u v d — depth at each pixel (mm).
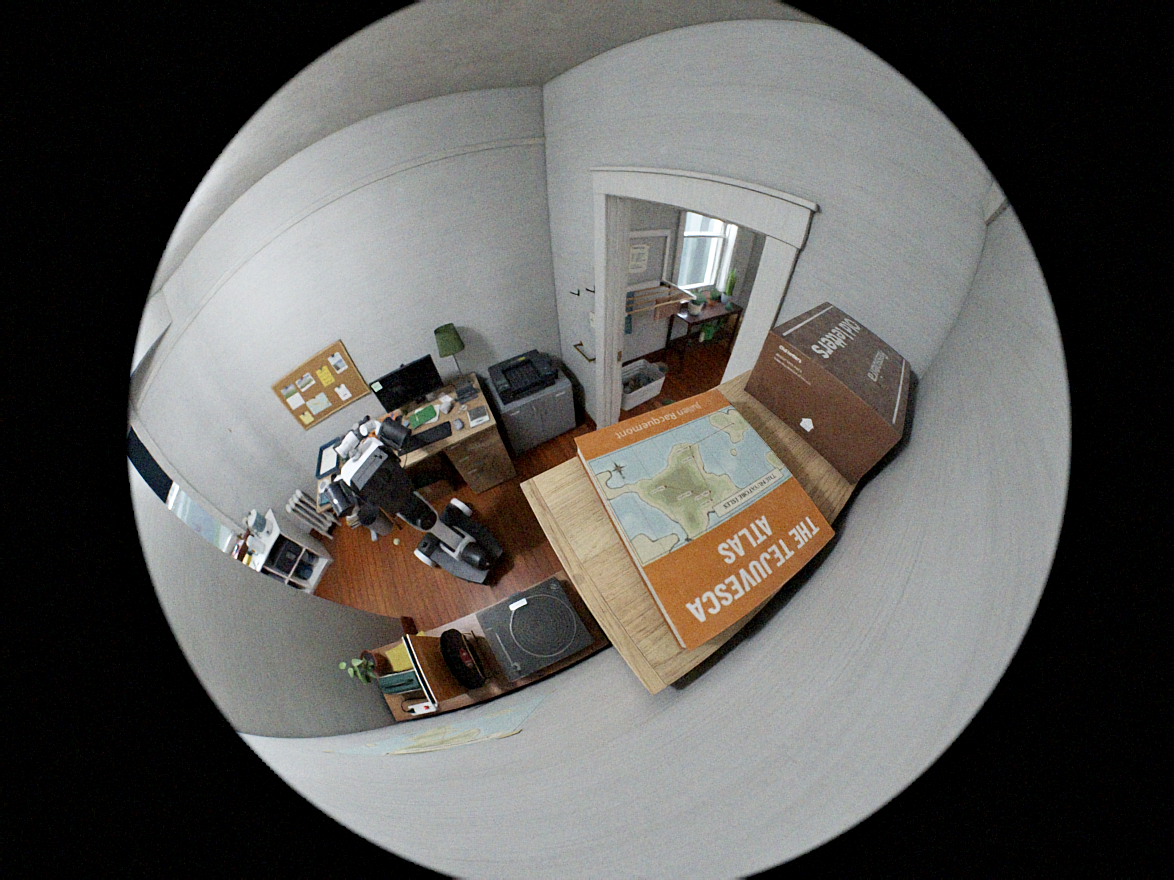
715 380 3280
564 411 2490
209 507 629
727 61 241
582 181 1158
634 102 600
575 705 358
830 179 349
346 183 725
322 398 1495
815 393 353
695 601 240
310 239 805
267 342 951
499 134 1015
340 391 1575
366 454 1024
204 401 578
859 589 142
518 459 2582
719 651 266
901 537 137
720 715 126
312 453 1675
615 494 316
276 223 546
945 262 204
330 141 429
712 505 305
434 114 702
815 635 142
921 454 196
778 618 233
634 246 2162
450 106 706
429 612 1674
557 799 79
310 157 413
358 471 960
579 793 84
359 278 1207
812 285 583
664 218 2065
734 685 160
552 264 1942
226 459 846
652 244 2229
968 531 56
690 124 537
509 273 1819
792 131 325
